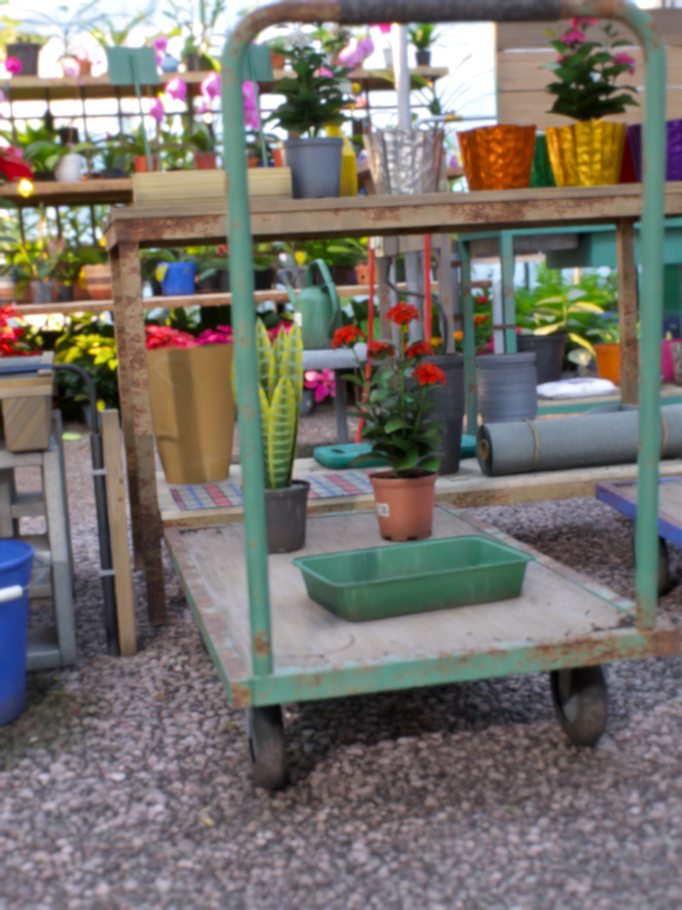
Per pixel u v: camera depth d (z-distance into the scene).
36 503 2.812
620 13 1.420
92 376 6.445
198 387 2.823
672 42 4.298
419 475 2.257
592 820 1.555
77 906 1.412
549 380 4.636
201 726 1.973
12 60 6.412
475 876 1.433
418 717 1.948
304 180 2.598
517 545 2.124
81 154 7.003
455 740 1.851
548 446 2.726
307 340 4.609
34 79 6.633
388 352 2.335
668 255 4.440
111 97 7.285
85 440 5.846
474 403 4.792
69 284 7.357
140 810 1.660
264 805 1.650
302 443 5.290
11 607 1.995
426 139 2.603
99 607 2.754
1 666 1.992
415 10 1.370
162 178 2.507
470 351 4.766
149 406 2.514
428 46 7.149
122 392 3.038
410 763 1.766
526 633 1.625
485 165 2.642
